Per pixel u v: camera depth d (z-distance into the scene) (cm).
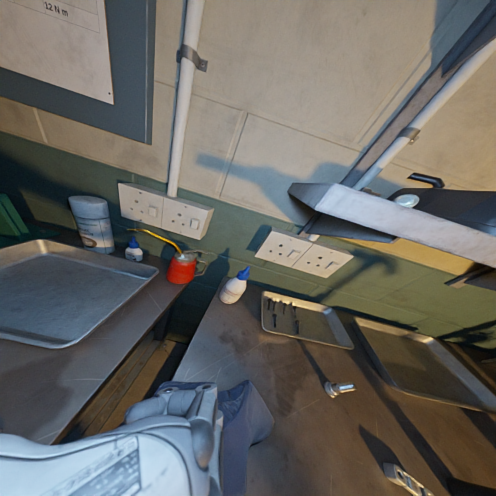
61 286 32.5
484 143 24.0
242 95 24.7
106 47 21.4
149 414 9.9
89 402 21.4
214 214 38.5
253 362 30.4
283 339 36.9
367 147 26.5
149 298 36.2
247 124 26.8
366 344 40.9
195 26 20.0
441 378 40.0
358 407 28.7
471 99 21.5
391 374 36.7
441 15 18.1
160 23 21.5
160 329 73.2
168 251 49.1
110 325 28.8
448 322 50.6
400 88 22.0
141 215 37.0
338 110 24.1
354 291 47.9
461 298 43.4
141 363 72.6
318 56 21.2
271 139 27.6
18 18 21.0
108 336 27.2
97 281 36.0
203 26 21.1
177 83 25.1
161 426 6.7
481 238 10.9
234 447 17.9
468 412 34.1
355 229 20.7
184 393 11.2
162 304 35.8
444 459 25.6
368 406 29.4
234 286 37.3
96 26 20.4
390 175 28.3
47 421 18.1
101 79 23.6
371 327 49.3
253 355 31.5
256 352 32.3
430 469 24.0
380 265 40.6
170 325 84.6
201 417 8.0
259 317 40.6
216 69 23.3
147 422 6.8
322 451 22.4
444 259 36.9
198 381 25.3
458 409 34.0
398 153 26.2
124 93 24.4
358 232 19.8
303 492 18.9
